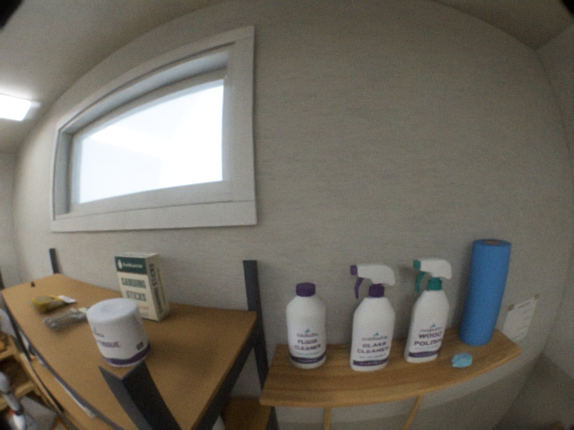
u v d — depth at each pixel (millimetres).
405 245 504
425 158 480
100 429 244
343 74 487
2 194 696
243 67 501
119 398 110
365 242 516
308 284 479
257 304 511
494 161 448
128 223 581
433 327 382
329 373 421
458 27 405
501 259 350
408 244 503
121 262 438
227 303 571
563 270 404
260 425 457
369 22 457
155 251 589
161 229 580
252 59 497
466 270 485
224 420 464
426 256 499
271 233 541
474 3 299
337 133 503
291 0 475
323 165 514
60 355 199
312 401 335
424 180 485
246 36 492
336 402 327
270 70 508
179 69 561
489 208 462
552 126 370
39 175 699
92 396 153
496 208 458
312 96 502
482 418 492
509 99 410
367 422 557
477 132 449
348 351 499
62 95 639
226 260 561
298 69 499
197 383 260
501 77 403
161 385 237
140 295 440
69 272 683
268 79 511
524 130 411
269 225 540
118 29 442
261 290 556
